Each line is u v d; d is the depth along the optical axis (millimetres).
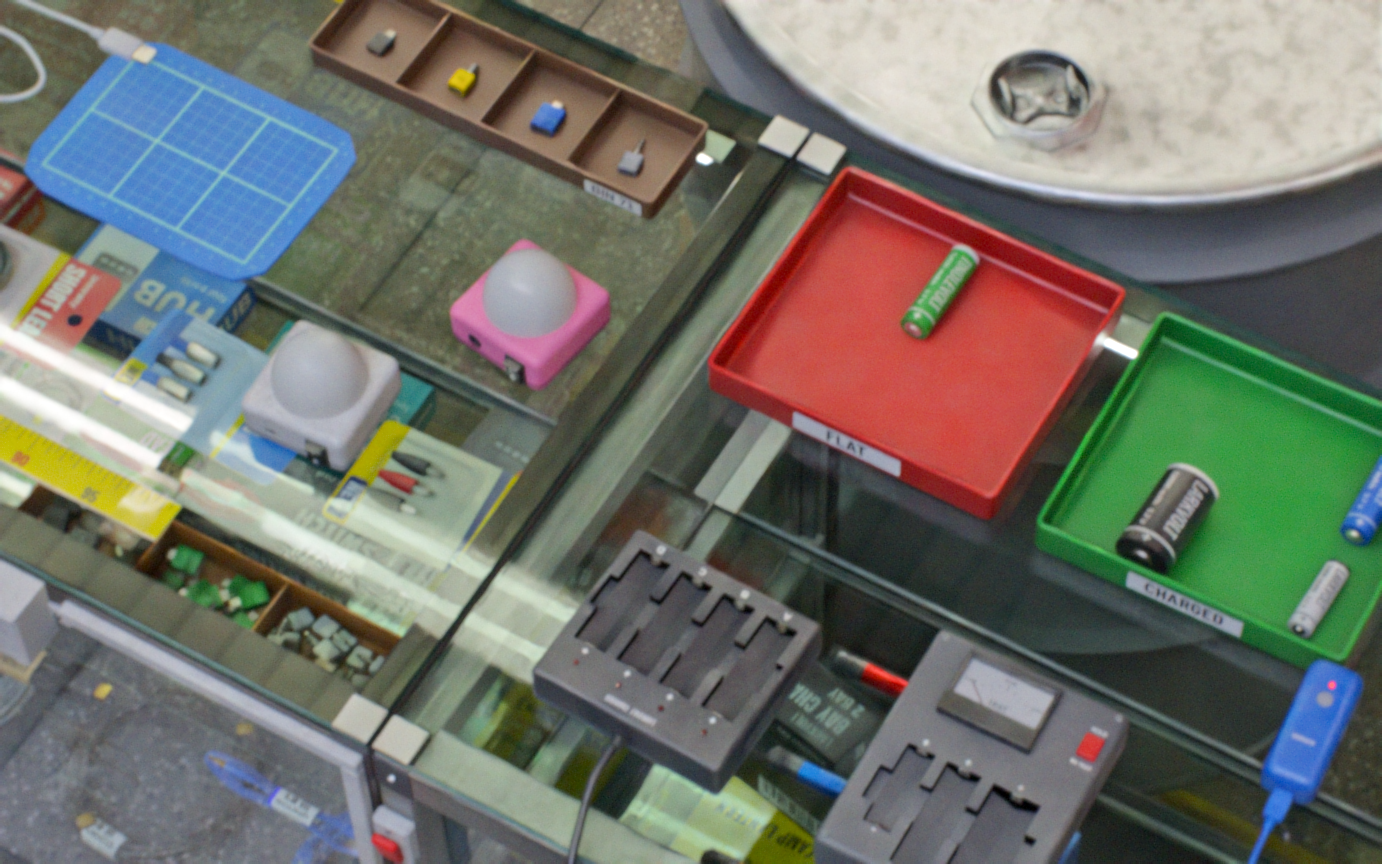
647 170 2200
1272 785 1936
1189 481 2030
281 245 2170
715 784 1950
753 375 2113
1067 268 2126
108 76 2244
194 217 2183
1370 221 2369
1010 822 1937
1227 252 2350
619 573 2006
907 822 1918
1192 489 2028
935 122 2358
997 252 2152
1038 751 1940
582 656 1977
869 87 2374
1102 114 2360
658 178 2197
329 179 2198
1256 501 2062
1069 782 1930
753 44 2370
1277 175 2298
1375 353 2561
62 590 2051
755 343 2126
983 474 2074
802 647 1980
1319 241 2360
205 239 2173
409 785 1995
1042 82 2379
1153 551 2009
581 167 2202
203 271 2164
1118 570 2021
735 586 2001
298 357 2049
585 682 1968
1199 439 2085
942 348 2123
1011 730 1940
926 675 1967
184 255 2167
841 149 2208
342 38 2260
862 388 2108
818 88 2341
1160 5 2410
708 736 1949
